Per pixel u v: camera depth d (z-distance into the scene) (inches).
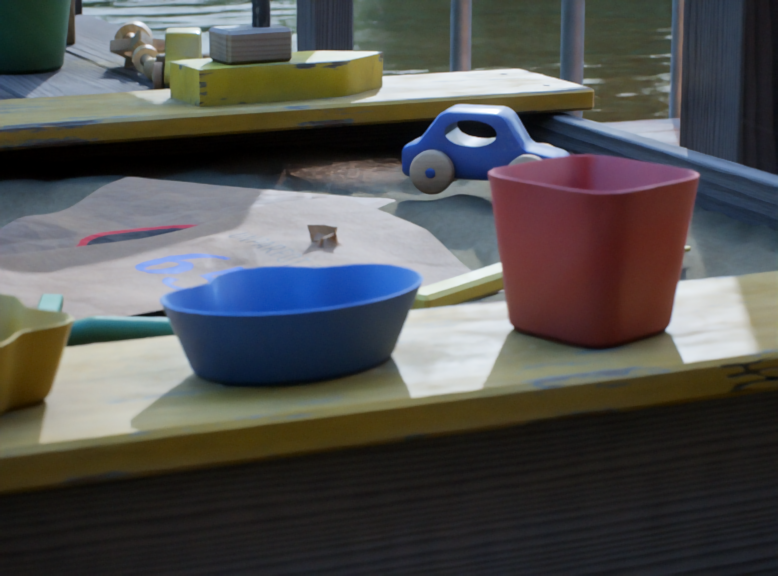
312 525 35.33
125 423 33.25
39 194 62.46
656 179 39.33
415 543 36.26
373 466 35.57
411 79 72.96
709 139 66.99
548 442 36.95
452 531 36.53
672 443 38.09
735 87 65.30
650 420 37.76
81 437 32.51
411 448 35.80
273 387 35.30
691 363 36.98
